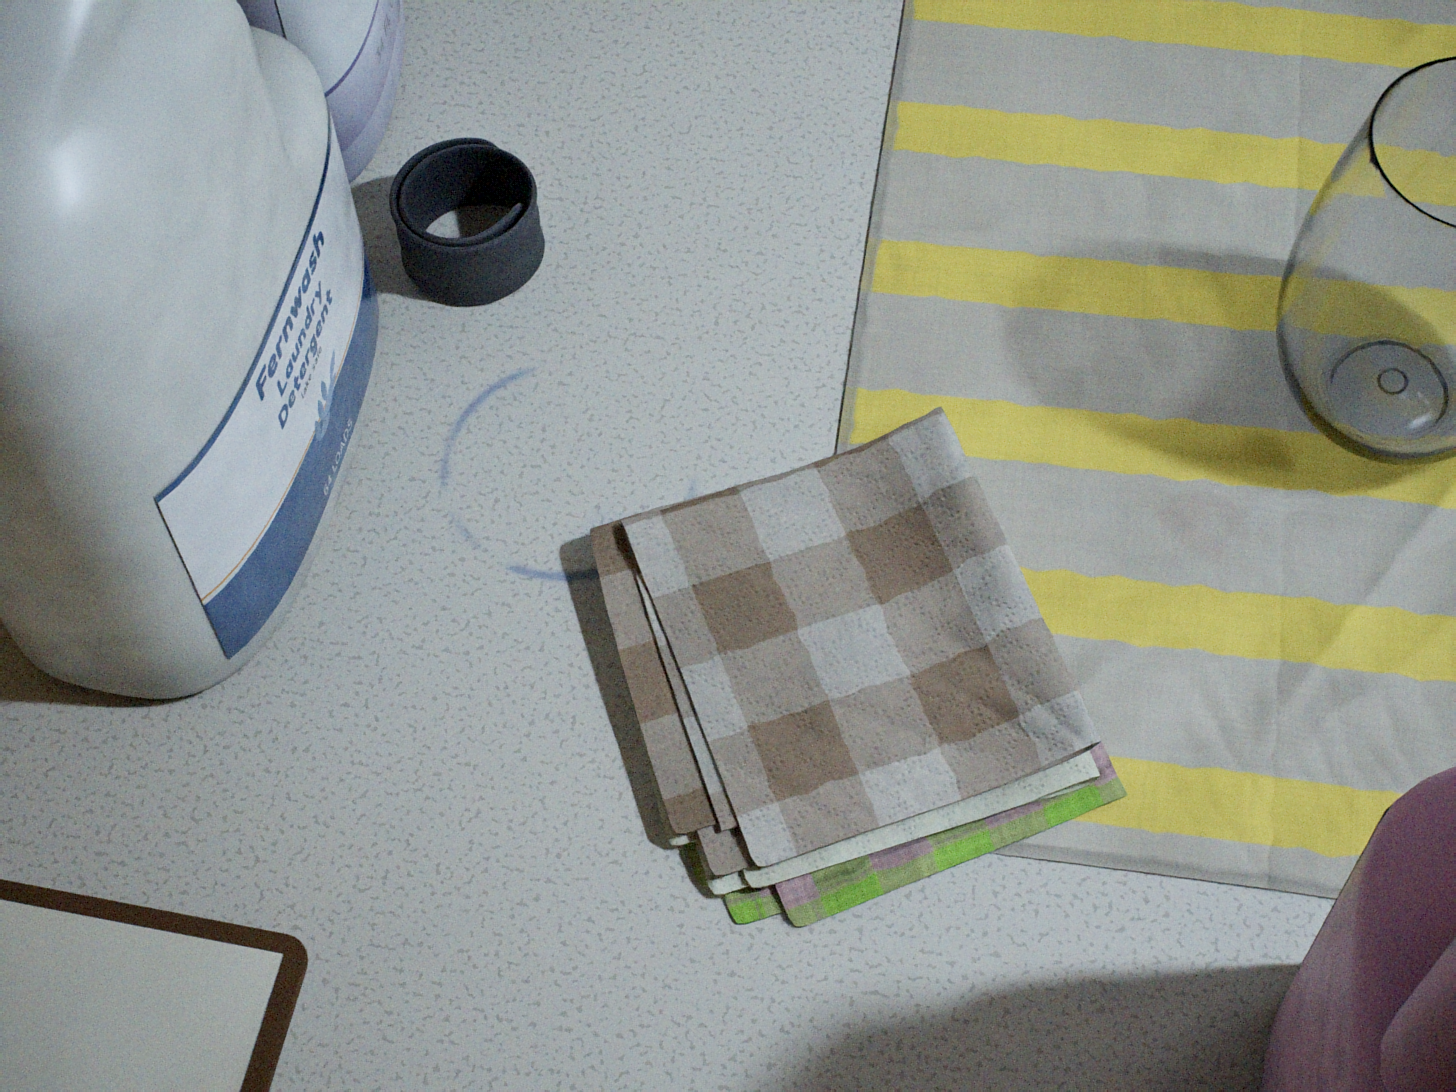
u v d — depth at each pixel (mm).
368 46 751
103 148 524
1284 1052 579
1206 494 711
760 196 776
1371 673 679
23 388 539
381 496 719
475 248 730
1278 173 774
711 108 796
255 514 646
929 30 810
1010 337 743
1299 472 714
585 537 710
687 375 740
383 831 662
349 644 693
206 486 612
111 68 527
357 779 670
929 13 814
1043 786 652
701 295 756
